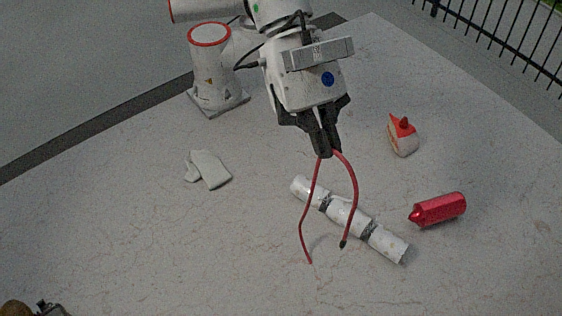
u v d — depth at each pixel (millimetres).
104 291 774
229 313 754
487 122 1097
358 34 1379
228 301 770
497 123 1095
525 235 851
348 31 1391
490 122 1097
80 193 937
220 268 817
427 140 1050
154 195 937
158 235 866
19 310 601
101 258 824
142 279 796
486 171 979
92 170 985
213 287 789
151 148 1034
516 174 971
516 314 727
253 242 858
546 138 1057
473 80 1223
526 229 861
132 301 763
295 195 911
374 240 812
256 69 1245
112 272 804
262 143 1044
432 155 1016
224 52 986
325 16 3149
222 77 1043
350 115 1111
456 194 864
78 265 810
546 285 763
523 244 835
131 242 853
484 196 928
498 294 760
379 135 1062
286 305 765
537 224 869
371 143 1043
